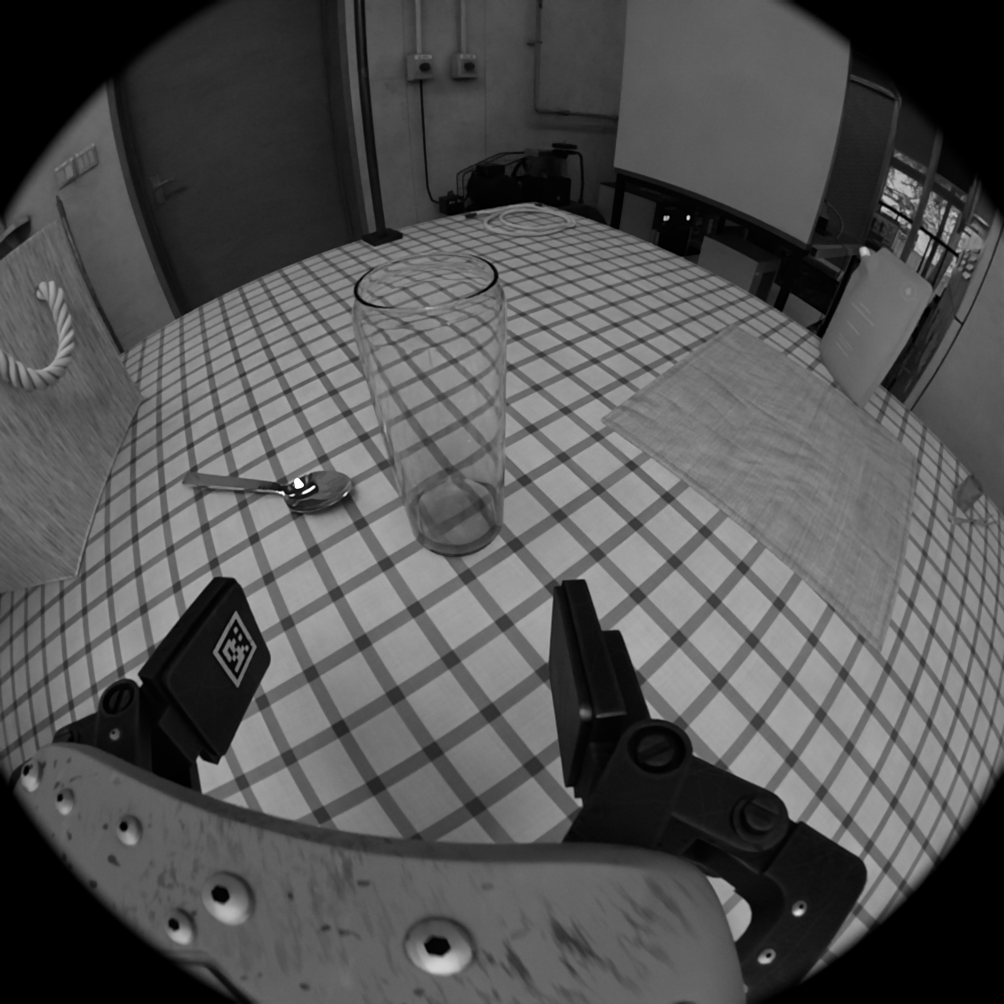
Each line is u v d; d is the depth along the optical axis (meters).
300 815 0.170
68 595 0.233
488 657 0.235
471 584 0.264
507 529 0.289
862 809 0.146
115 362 0.335
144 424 0.367
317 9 0.702
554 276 0.540
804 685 0.211
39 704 0.164
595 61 1.341
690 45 0.735
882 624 0.228
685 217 1.959
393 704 0.216
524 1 0.925
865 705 0.194
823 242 1.048
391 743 0.202
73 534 0.250
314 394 0.380
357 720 0.209
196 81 0.694
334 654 0.233
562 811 0.179
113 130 0.545
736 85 0.748
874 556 0.266
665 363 0.414
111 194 0.736
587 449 0.335
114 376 0.334
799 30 0.393
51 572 0.228
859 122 0.875
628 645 0.238
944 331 0.373
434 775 0.192
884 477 0.322
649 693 0.219
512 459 0.328
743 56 0.634
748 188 1.008
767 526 0.288
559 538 0.285
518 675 0.228
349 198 1.513
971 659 0.188
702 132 0.993
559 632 0.084
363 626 0.245
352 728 0.206
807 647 0.227
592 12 1.055
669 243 2.053
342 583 0.262
